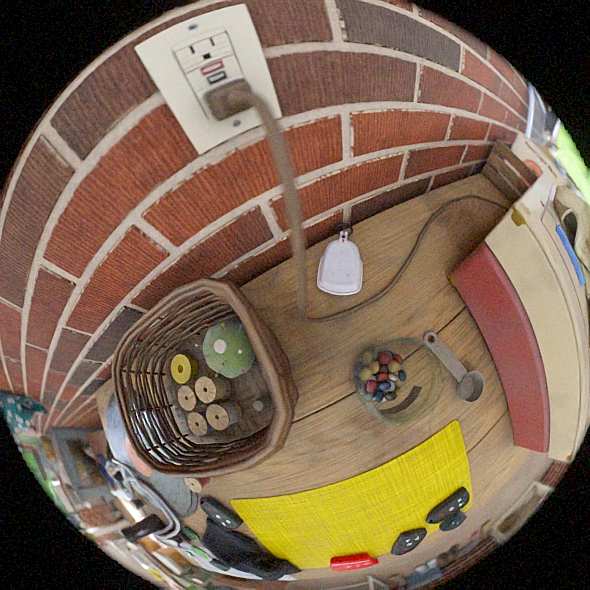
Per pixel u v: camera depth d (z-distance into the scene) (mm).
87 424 526
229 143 112
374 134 148
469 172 277
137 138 63
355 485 159
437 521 87
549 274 56
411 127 144
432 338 204
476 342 185
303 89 86
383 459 167
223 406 191
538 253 63
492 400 151
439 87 79
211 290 165
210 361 198
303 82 80
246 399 217
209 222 169
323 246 268
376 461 168
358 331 224
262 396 210
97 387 287
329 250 246
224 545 117
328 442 188
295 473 179
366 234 263
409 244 246
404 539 86
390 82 84
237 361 194
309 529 137
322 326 234
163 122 66
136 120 52
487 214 236
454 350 191
